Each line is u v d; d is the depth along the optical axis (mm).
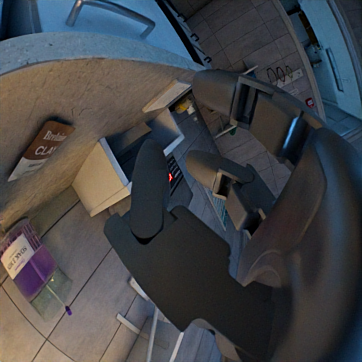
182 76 302
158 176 57
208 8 1242
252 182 101
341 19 546
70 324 281
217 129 1858
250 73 1252
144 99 281
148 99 300
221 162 113
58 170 228
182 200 534
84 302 354
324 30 1004
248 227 103
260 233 64
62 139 137
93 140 265
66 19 90
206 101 89
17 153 85
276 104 56
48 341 190
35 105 72
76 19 102
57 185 299
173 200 494
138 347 393
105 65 107
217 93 81
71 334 265
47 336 197
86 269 408
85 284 384
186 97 831
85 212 474
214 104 86
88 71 97
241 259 80
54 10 75
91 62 90
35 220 302
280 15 964
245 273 63
